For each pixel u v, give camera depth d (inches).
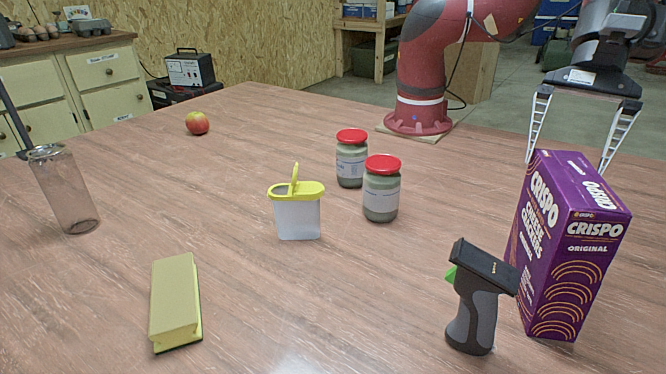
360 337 20.39
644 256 25.44
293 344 20.11
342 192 33.21
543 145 40.58
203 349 19.98
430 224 28.93
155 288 21.60
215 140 43.61
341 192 33.21
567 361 18.99
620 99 19.54
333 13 164.78
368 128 45.78
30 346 20.43
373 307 22.13
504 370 18.63
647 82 159.65
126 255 26.59
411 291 23.13
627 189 32.67
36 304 22.94
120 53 75.24
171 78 86.55
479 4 33.80
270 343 20.19
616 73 19.52
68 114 70.81
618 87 19.38
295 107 52.98
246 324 21.29
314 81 167.31
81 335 20.94
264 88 61.31
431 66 39.28
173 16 106.19
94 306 22.69
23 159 40.05
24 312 22.44
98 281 24.47
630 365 18.77
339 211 30.69
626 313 21.46
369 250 26.48
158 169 37.69
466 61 136.37
